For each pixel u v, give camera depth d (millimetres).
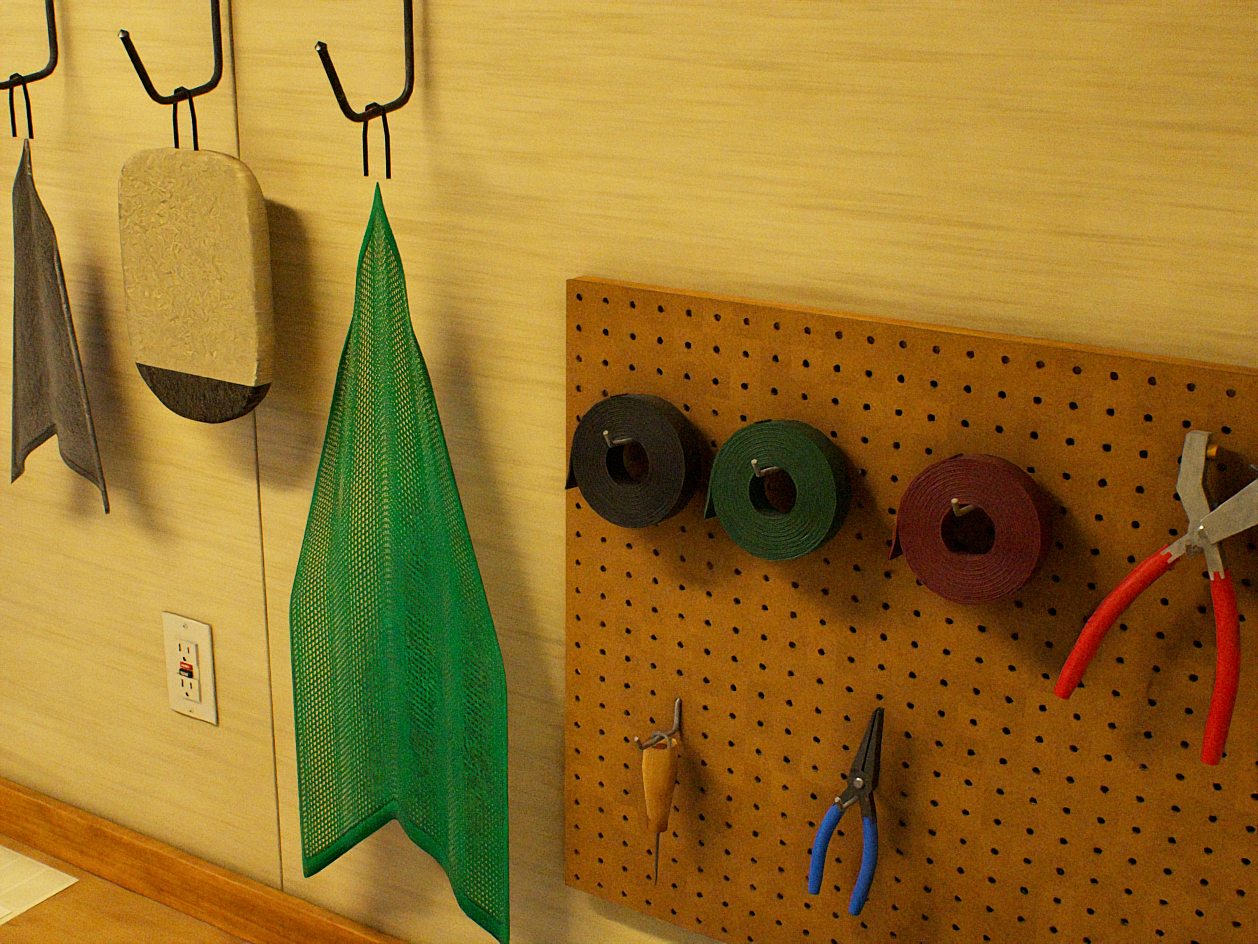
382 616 1512
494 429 1453
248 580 1677
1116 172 1108
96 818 1911
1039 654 1202
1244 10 1040
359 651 1617
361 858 1695
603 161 1322
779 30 1212
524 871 1575
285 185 1510
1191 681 1146
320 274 1516
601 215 1336
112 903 1870
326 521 1513
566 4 1302
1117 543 1148
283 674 1685
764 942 1408
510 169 1372
